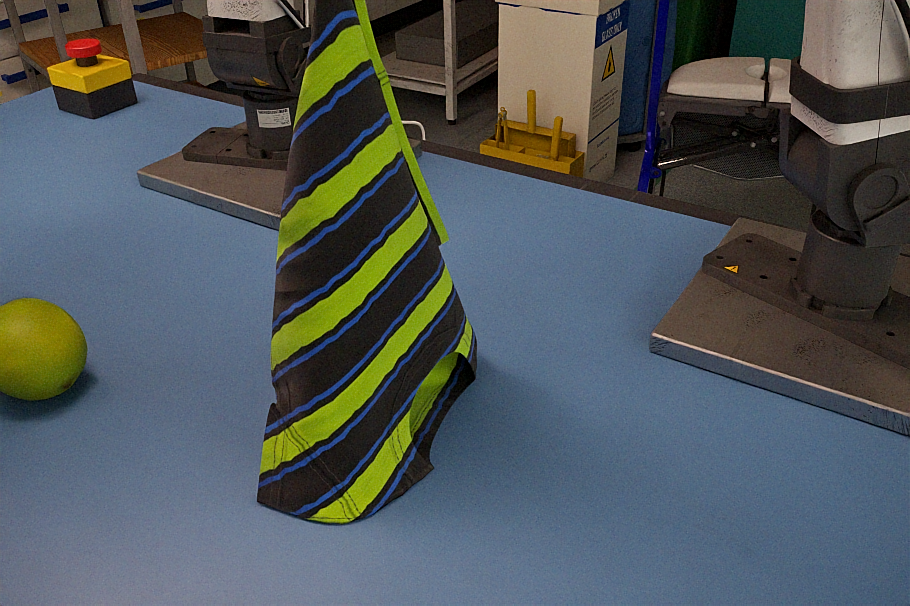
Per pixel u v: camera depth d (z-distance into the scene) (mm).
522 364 612
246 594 451
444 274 531
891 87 502
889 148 530
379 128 453
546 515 493
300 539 482
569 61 2370
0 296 702
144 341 645
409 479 513
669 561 464
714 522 486
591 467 525
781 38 2775
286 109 833
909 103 507
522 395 583
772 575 455
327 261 453
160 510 502
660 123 1847
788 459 527
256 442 549
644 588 450
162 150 949
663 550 470
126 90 1057
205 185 832
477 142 2970
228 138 904
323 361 468
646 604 441
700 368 605
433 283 517
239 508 502
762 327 615
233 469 529
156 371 614
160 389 596
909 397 548
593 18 2273
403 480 510
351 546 477
